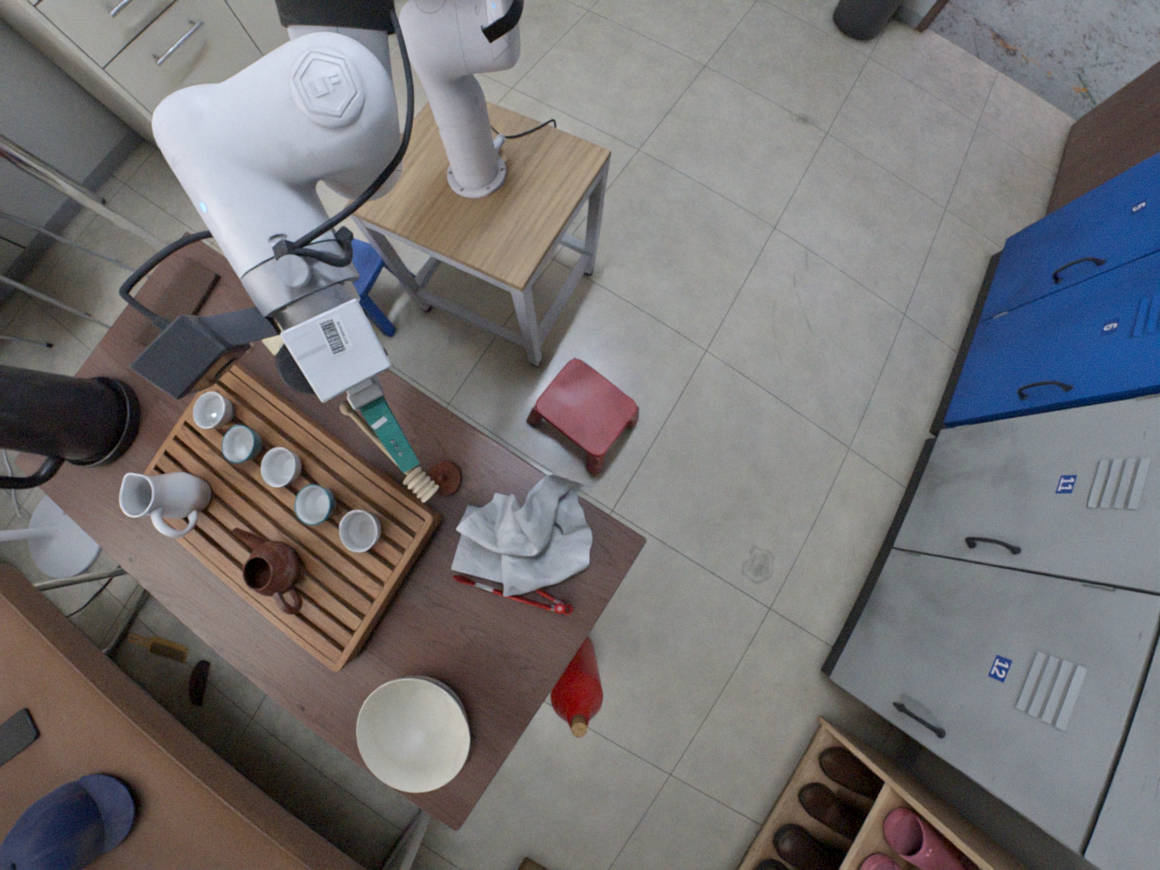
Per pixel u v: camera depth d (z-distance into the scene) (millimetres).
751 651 1081
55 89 1038
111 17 800
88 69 846
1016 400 907
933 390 1220
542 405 961
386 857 964
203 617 577
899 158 1368
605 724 1042
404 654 580
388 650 580
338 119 190
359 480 569
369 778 998
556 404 962
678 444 1168
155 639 1033
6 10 777
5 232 1106
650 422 1176
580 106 1353
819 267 1275
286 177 205
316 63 176
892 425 1196
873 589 1033
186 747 646
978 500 872
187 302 649
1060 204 1300
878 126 1390
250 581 505
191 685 1013
